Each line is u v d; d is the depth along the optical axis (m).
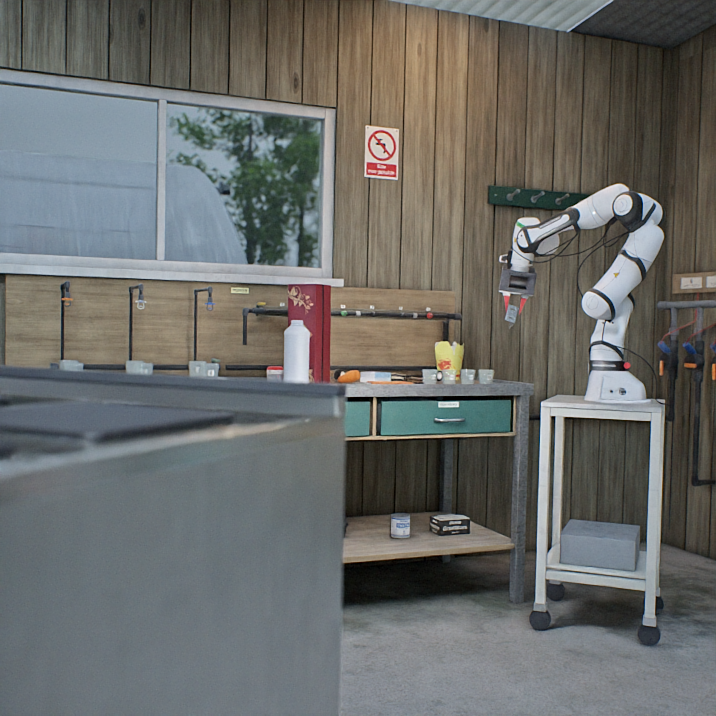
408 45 3.687
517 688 2.465
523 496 3.237
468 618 3.059
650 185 4.184
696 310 4.004
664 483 4.234
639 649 2.792
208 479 0.912
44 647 0.715
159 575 0.845
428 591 3.366
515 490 3.242
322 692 1.160
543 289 3.985
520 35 3.886
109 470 0.778
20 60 3.129
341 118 3.589
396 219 3.699
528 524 4.006
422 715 2.279
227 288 3.420
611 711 2.327
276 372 3.051
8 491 0.677
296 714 1.099
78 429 0.896
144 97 3.316
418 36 3.702
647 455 4.243
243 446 0.970
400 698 2.381
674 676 2.577
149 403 1.297
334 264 3.604
